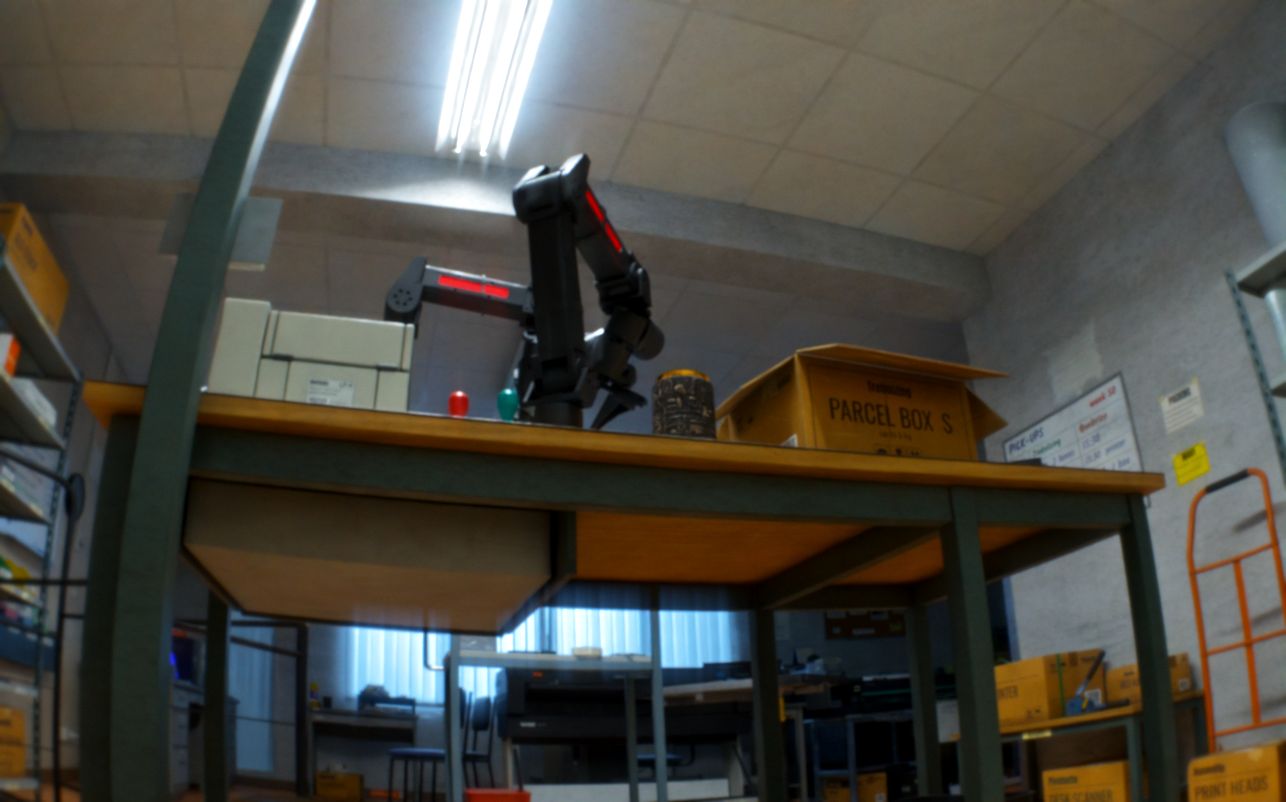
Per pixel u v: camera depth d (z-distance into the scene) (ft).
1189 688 8.316
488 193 10.729
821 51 9.306
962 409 4.100
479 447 2.929
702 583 5.321
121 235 11.232
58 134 8.722
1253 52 8.120
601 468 3.108
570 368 3.477
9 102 7.974
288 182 9.766
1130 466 10.077
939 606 28.990
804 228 12.360
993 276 13.289
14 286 7.525
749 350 16.476
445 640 22.713
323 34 8.361
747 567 4.937
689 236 11.559
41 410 8.684
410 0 8.117
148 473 2.209
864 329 15.877
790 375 3.836
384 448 2.847
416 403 18.006
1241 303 7.129
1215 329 8.890
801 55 9.367
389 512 3.256
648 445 3.082
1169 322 9.639
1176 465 9.336
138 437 2.235
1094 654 9.805
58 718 6.553
